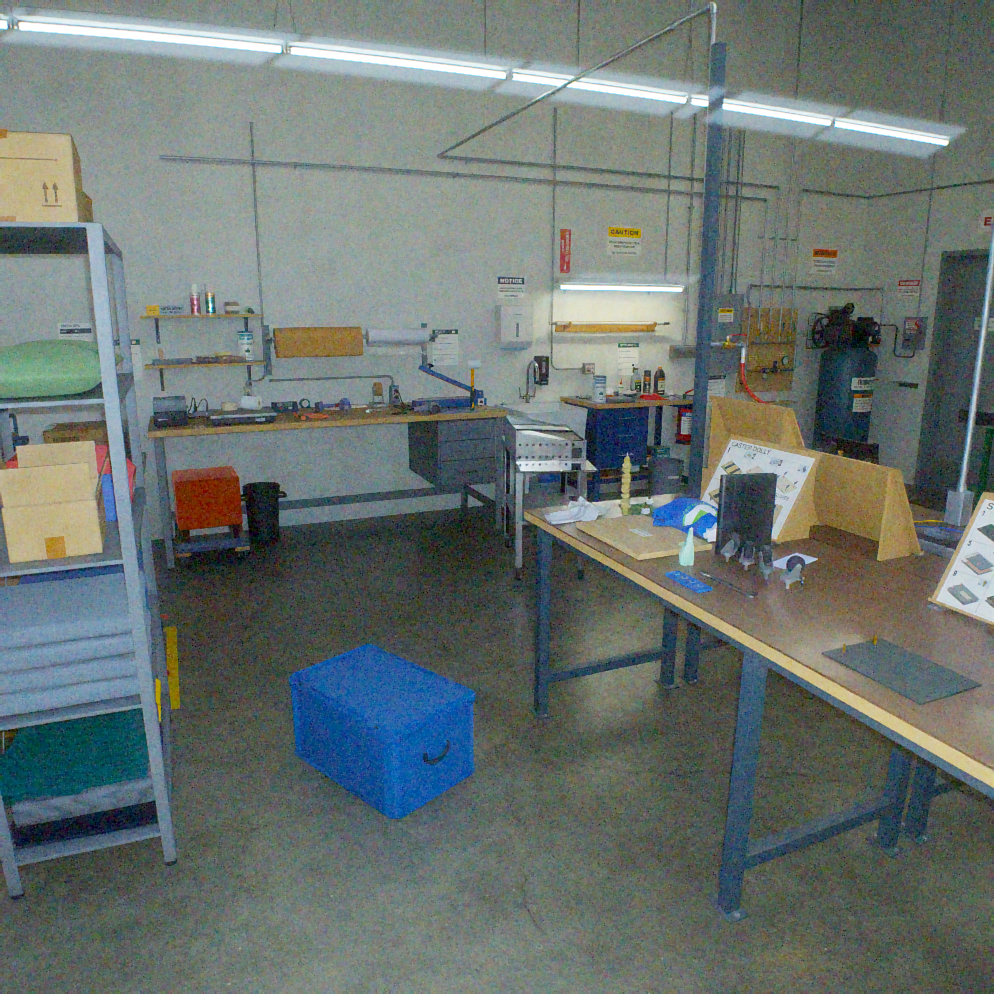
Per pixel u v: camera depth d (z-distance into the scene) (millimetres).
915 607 1950
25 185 1768
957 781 2333
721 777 2659
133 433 2745
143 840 2321
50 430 4542
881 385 7424
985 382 6569
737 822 1958
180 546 4814
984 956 1860
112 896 2084
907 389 7154
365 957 1899
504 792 2585
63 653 2015
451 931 1986
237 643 3749
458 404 5648
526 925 2007
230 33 3523
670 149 6357
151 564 2872
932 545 2387
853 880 2148
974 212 6341
